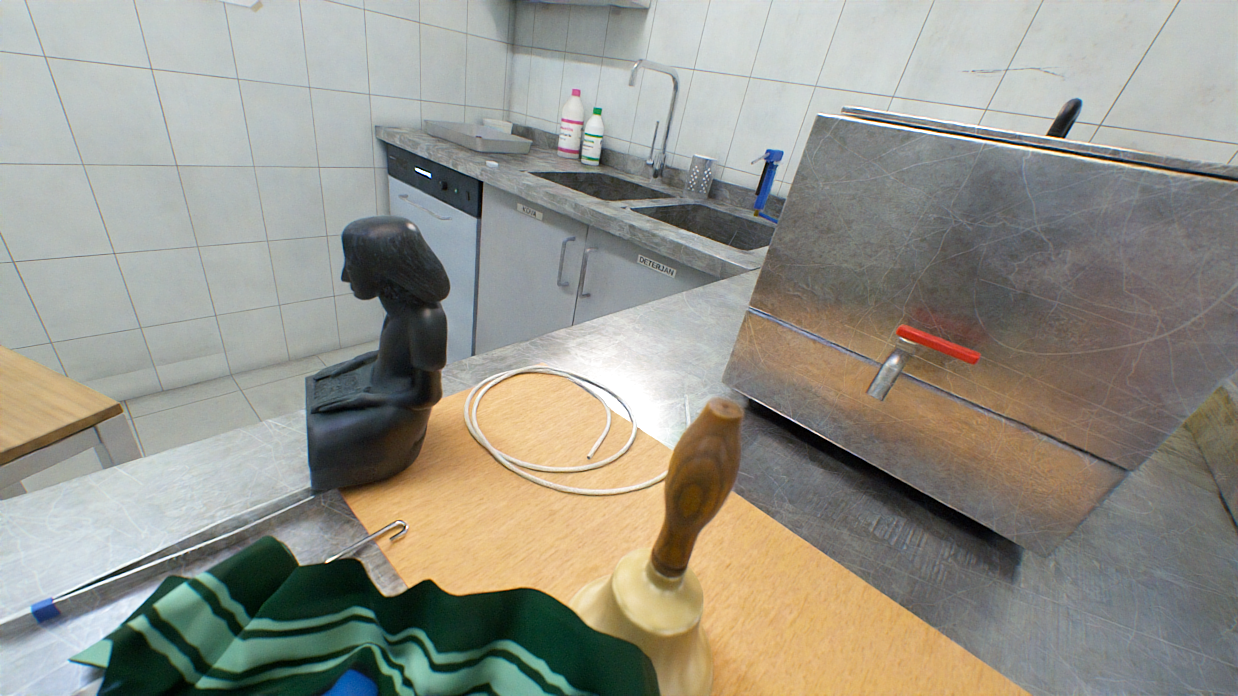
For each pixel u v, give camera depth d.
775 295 0.417
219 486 0.296
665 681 0.216
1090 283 0.284
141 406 1.580
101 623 0.221
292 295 1.823
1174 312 0.265
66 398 0.564
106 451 0.577
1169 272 0.262
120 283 1.449
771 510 0.357
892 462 0.388
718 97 1.478
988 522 0.353
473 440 0.368
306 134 1.619
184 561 0.250
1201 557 0.390
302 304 1.865
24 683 0.198
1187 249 0.256
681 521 0.187
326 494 0.297
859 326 0.377
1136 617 0.325
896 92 1.176
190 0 1.289
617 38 1.663
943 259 0.329
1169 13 0.875
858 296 0.372
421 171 1.662
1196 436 0.576
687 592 0.217
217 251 1.589
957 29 1.072
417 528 0.291
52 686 0.199
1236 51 0.838
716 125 1.506
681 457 0.176
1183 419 0.273
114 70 1.249
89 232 1.352
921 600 0.308
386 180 1.881
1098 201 0.273
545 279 1.374
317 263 1.836
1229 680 0.293
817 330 0.400
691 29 1.479
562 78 1.875
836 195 0.363
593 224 1.153
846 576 0.313
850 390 0.395
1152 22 0.890
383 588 0.257
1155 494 0.461
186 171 1.441
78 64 1.202
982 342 0.326
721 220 1.415
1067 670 0.281
